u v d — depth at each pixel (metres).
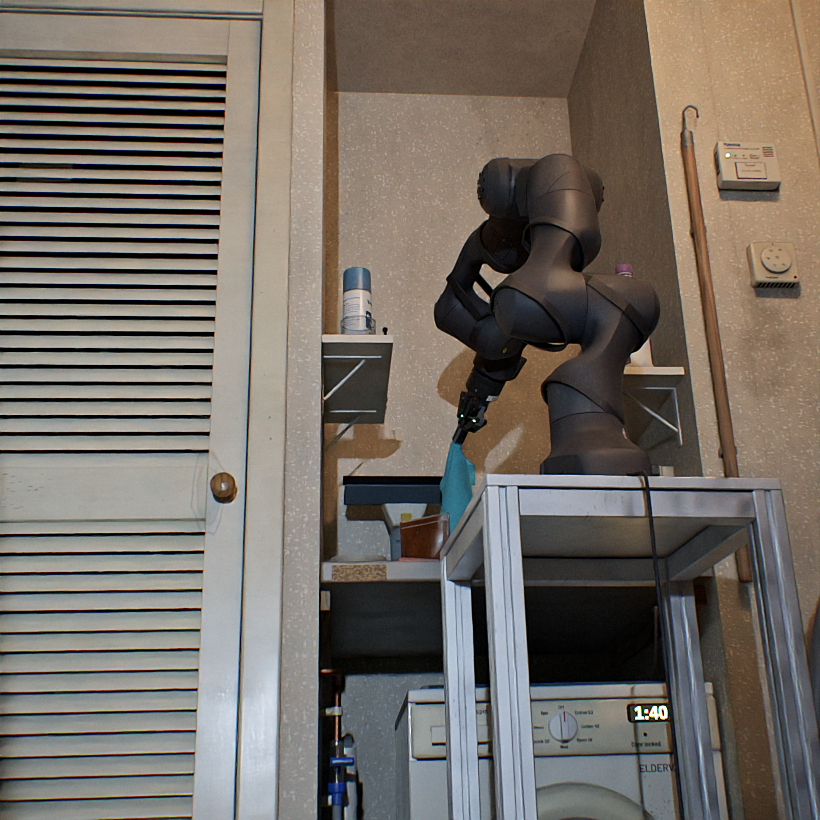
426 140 3.147
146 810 1.744
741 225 2.244
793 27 2.445
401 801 2.060
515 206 1.993
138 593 1.883
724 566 1.976
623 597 2.098
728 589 1.961
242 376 2.021
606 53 2.773
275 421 1.976
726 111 2.346
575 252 1.822
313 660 1.853
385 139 3.136
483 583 1.786
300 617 1.878
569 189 1.863
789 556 1.483
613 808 1.825
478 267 2.300
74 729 1.776
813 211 2.272
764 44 2.422
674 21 2.424
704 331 2.147
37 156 2.172
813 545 2.005
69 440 1.964
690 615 1.798
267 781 1.753
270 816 1.734
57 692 1.816
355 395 2.365
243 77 2.262
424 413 2.839
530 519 1.466
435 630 2.323
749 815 1.822
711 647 1.987
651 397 2.241
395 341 2.907
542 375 2.908
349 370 2.247
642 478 1.493
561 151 3.173
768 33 2.434
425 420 2.833
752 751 1.861
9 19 2.265
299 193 2.182
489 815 1.844
